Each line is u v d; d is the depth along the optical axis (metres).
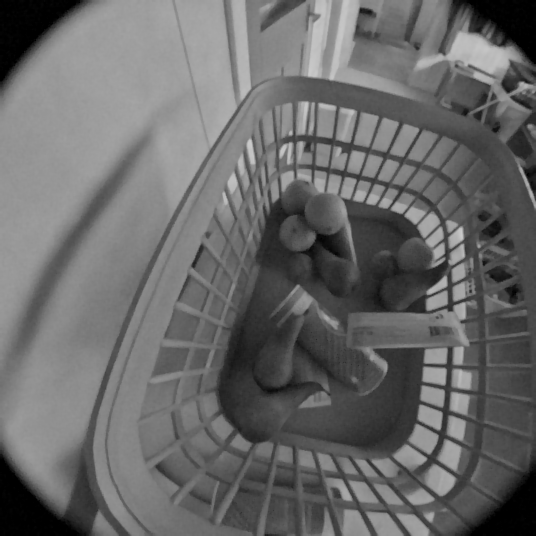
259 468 0.305
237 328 0.367
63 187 0.210
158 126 0.321
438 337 0.261
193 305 0.409
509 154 0.239
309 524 0.223
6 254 0.167
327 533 0.221
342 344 0.304
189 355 0.227
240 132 0.252
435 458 0.221
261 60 0.563
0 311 0.170
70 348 0.272
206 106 0.419
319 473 0.222
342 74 2.410
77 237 0.249
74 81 0.173
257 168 0.324
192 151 0.435
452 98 2.286
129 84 0.238
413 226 0.431
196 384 0.356
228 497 0.154
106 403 0.130
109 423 0.128
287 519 0.227
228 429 0.329
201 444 0.318
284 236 0.399
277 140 0.347
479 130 0.262
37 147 0.167
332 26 1.611
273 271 0.430
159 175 0.368
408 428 0.297
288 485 0.294
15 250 0.175
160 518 0.113
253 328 0.389
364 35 3.203
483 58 1.753
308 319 0.308
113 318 0.354
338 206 0.346
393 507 0.168
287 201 0.401
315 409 0.338
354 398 0.343
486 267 0.253
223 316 0.302
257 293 0.414
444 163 0.322
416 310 0.385
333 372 0.315
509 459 0.894
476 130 0.263
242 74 0.470
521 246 0.208
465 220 0.310
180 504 0.261
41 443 0.229
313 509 0.235
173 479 0.293
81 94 0.187
